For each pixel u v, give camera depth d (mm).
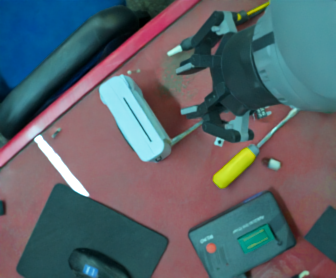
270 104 390
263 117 721
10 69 1099
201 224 707
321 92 245
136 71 740
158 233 735
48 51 1094
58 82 819
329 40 218
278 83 327
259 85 365
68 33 1091
